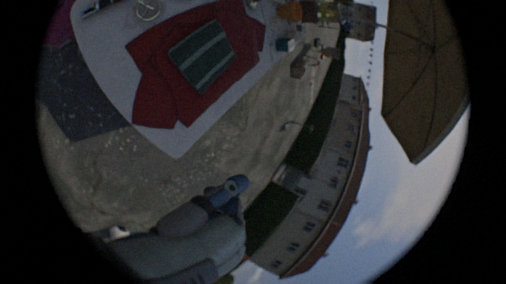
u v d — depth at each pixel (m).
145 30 0.232
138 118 0.279
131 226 0.534
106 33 0.138
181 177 1.265
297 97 3.897
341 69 9.299
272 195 4.313
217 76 0.437
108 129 0.546
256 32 0.580
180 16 0.292
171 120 0.378
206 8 0.346
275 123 3.041
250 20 0.521
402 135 0.619
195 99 0.416
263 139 2.775
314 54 4.419
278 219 3.456
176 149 0.419
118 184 0.574
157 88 0.311
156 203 0.961
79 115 0.293
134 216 0.639
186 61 0.326
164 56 0.301
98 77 0.154
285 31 0.805
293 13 0.588
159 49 0.282
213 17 0.378
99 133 0.468
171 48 0.304
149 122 0.311
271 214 3.683
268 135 2.927
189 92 0.400
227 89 0.523
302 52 3.248
